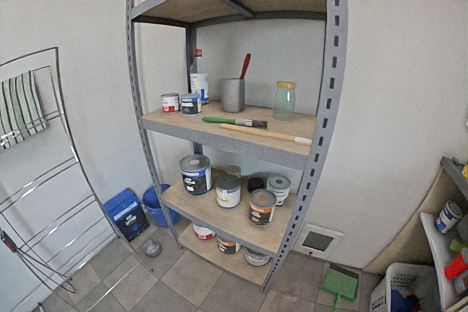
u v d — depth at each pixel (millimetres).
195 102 553
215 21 616
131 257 901
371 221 645
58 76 316
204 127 472
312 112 613
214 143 446
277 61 592
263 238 591
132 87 525
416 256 509
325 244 918
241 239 592
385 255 634
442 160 348
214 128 464
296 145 375
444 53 216
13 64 251
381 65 401
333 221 762
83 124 718
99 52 673
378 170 551
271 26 536
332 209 739
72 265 650
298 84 594
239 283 821
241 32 599
